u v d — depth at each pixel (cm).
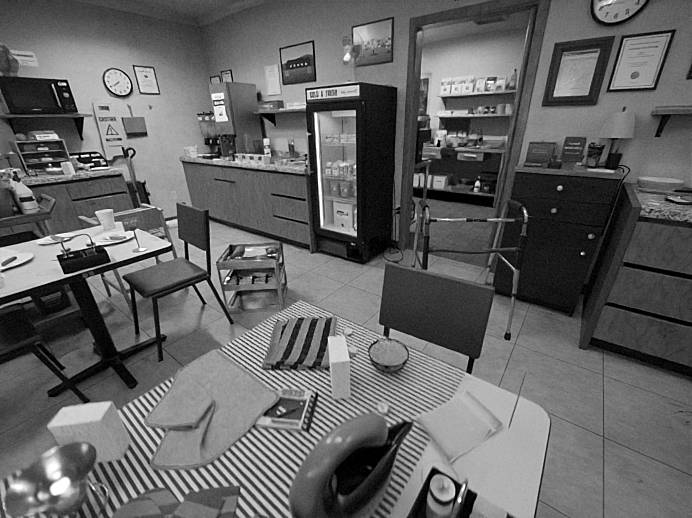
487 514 41.8
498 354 185.4
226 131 371.7
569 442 133.6
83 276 130.1
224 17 378.1
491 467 53.7
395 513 47.6
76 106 303.5
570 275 207.9
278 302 243.9
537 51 210.1
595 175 180.6
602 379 165.6
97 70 340.6
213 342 200.5
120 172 324.8
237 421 62.6
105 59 343.7
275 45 345.7
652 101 186.3
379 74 284.9
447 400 66.7
